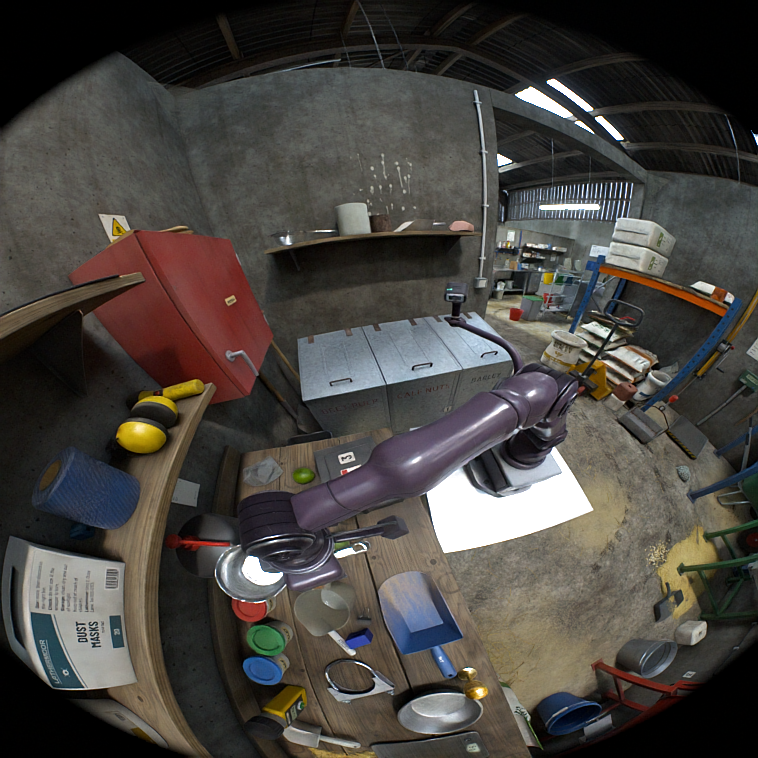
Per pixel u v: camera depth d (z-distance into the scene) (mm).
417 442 131
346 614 277
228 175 526
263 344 756
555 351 1956
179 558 214
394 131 470
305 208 795
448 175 718
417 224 849
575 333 2830
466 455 134
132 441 209
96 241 195
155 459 245
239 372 524
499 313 3680
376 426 1454
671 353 1189
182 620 143
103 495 134
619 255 997
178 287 304
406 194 811
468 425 137
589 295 1502
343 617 270
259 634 187
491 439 141
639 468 967
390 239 1034
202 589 252
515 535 431
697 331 833
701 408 910
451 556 880
